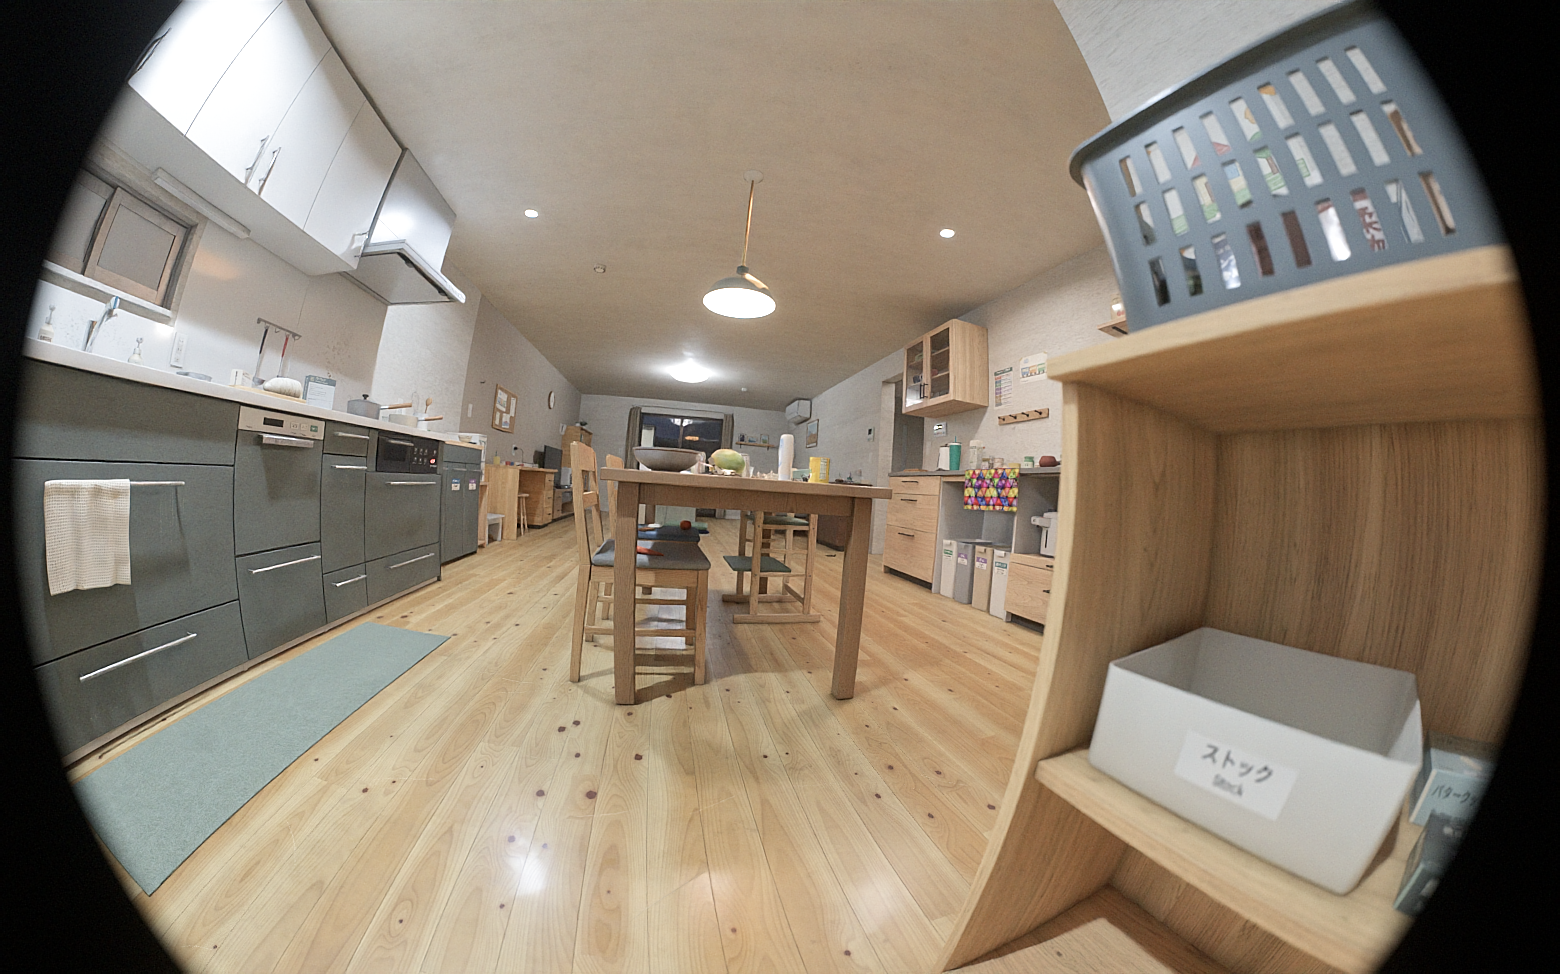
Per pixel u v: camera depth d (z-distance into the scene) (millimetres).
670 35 1037
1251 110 108
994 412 3070
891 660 1697
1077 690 318
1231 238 166
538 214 2182
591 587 1628
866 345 4578
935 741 1059
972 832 674
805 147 1703
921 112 1377
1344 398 160
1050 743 313
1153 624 350
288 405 836
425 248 1797
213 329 673
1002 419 2937
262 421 735
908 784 866
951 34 941
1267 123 102
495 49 924
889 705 1292
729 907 500
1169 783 203
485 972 261
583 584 1268
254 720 466
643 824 681
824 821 741
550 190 1963
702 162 1837
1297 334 126
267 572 766
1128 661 303
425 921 297
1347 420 193
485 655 1302
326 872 269
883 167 1790
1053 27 769
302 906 178
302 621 918
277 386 829
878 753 1009
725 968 376
